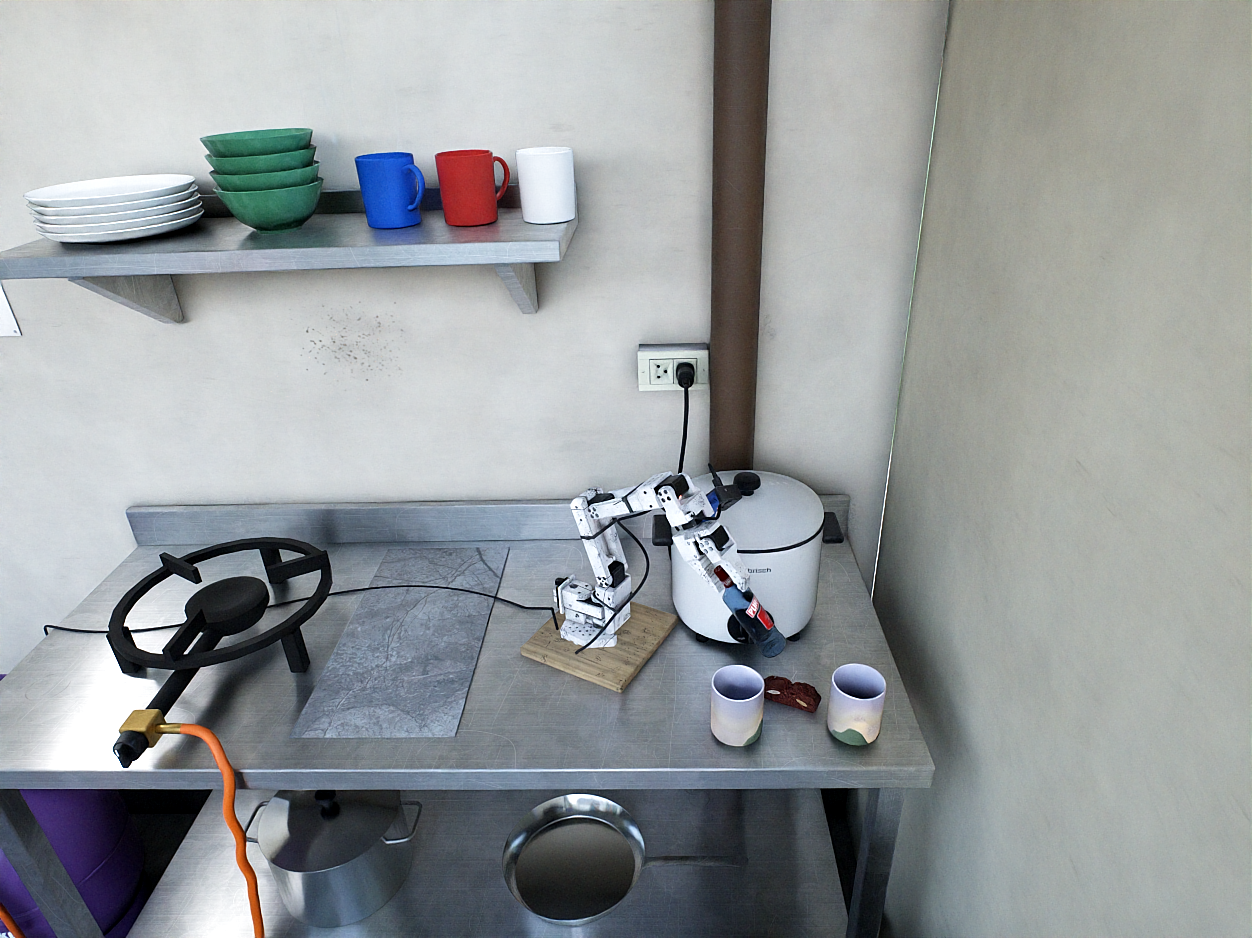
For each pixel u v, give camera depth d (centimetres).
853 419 144.7
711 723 109.4
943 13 114.2
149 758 110.1
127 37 118.1
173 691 113.1
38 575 166.1
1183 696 64.5
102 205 106.9
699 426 146.1
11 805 119.6
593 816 169.3
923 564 130.0
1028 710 92.7
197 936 149.4
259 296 136.5
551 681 121.0
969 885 111.9
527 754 108.6
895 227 128.5
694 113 121.3
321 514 154.1
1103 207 75.0
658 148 123.8
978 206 104.7
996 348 99.9
